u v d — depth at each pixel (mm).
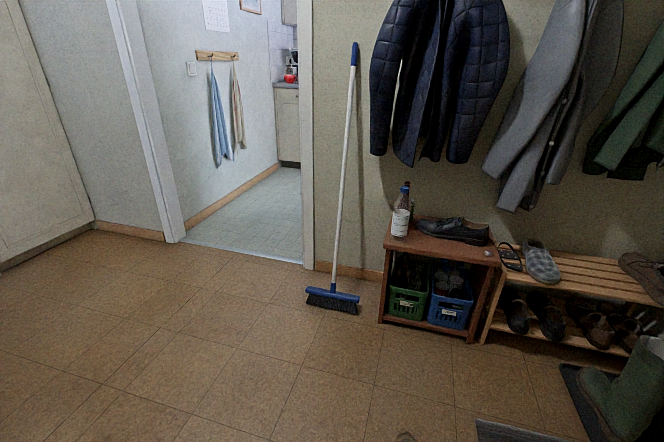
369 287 1770
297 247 2126
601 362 1358
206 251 2057
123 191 2065
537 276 1234
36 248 1971
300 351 1373
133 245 2102
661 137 1036
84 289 1700
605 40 1032
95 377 1241
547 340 1327
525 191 1195
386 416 1131
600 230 1378
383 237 1686
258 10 2748
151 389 1202
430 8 1101
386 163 1509
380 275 1782
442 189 1489
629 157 1151
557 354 1390
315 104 1480
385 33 1069
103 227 2256
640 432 1011
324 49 1368
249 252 2049
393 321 1544
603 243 1397
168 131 1997
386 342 1428
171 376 1253
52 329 1451
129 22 1588
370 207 1631
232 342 1408
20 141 1764
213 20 2243
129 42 1603
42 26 1700
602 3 984
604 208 1336
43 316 1521
